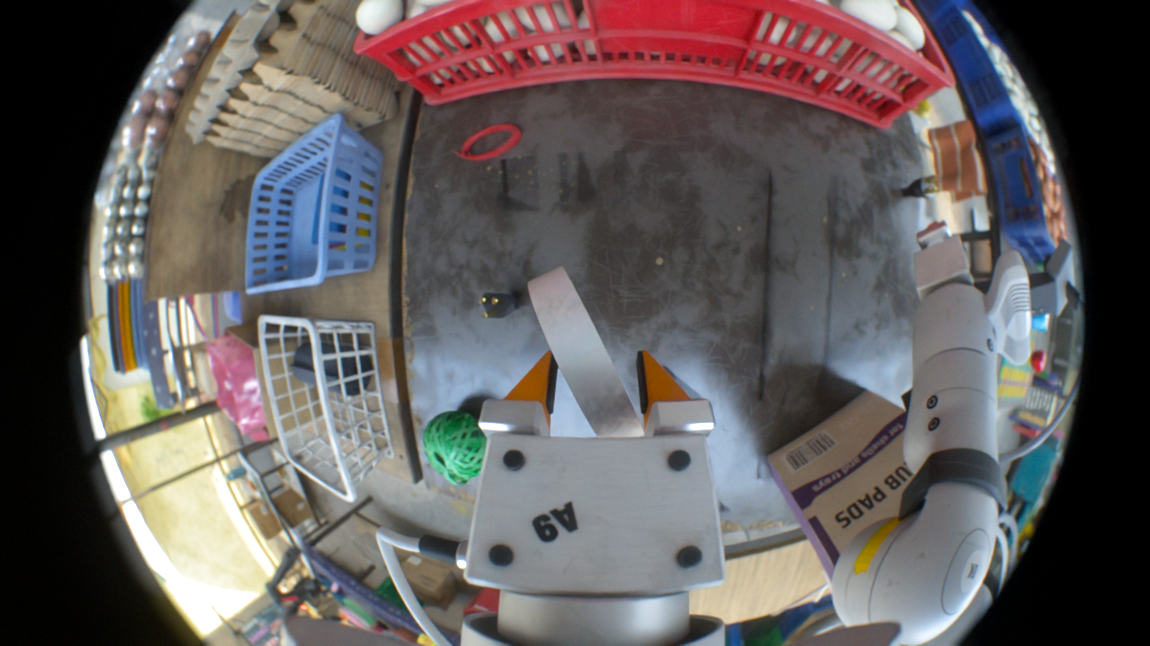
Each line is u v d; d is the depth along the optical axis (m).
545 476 0.075
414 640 0.697
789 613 0.931
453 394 0.339
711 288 0.276
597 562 0.057
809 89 0.207
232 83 0.096
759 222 0.260
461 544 0.074
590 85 0.274
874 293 0.238
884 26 0.074
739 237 0.265
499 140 0.299
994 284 0.058
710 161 0.262
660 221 0.278
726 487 0.290
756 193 0.257
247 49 0.078
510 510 0.067
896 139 0.203
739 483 0.287
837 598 0.069
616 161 0.279
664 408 0.097
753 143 0.251
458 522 1.486
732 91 0.247
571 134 0.284
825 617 0.712
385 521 1.656
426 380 0.345
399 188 0.337
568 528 0.064
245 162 0.260
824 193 0.240
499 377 0.325
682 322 0.284
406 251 0.333
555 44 0.229
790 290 0.260
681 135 0.264
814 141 0.235
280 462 1.780
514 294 0.285
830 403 0.259
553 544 0.061
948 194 0.755
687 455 0.075
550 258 0.301
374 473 1.592
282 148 0.287
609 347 0.299
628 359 0.297
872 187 0.224
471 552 0.058
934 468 0.057
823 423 0.258
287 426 0.331
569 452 0.080
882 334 0.239
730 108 0.250
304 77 0.160
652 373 0.119
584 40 0.218
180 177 0.127
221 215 0.239
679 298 0.282
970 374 0.064
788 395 0.269
